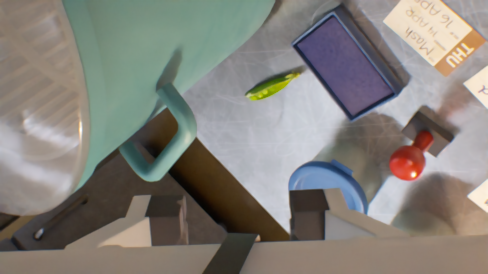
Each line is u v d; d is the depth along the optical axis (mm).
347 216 153
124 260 120
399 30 538
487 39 498
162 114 2257
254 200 2201
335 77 589
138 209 164
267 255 119
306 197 167
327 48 577
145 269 117
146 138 2390
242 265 107
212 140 761
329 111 631
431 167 593
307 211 159
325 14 575
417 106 568
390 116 591
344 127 630
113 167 2172
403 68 556
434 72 540
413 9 521
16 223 3555
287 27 608
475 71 518
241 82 682
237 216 2307
